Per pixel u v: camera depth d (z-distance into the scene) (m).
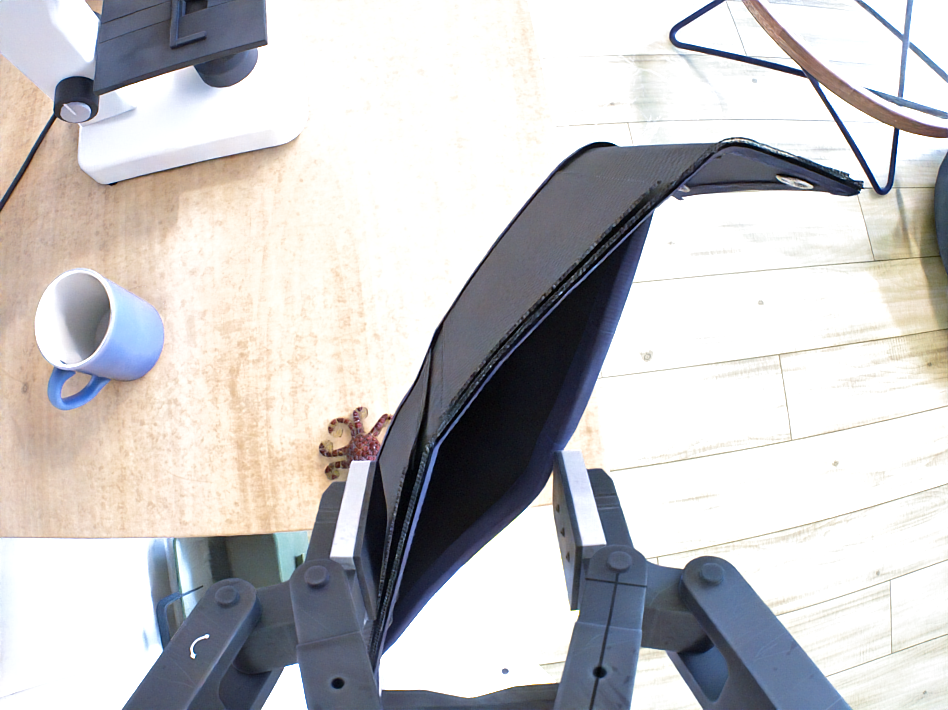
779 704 0.085
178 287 0.529
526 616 1.179
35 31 0.369
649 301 1.297
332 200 0.542
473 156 0.548
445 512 0.187
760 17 0.988
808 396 1.262
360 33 0.572
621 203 0.129
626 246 0.146
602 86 1.383
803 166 0.125
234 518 0.496
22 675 0.604
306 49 0.569
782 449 1.243
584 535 0.130
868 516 1.215
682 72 1.392
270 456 0.505
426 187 0.543
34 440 0.505
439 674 0.438
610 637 0.098
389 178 0.545
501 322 0.139
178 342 0.521
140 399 0.512
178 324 0.524
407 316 0.524
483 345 0.139
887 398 1.260
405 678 0.423
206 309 0.526
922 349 1.279
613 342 1.282
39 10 0.352
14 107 0.566
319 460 0.504
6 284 0.531
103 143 0.506
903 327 1.288
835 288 1.303
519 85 0.561
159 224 0.539
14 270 0.533
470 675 0.450
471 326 0.166
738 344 1.281
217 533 0.494
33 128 0.561
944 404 1.256
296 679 0.381
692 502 1.227
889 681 1.145
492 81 0.562
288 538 1.063
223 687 0.115
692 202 1.334
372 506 0.147
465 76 0.563
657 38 1.409
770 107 1.380
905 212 1.338
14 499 0.496
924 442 1.241
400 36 0.571
